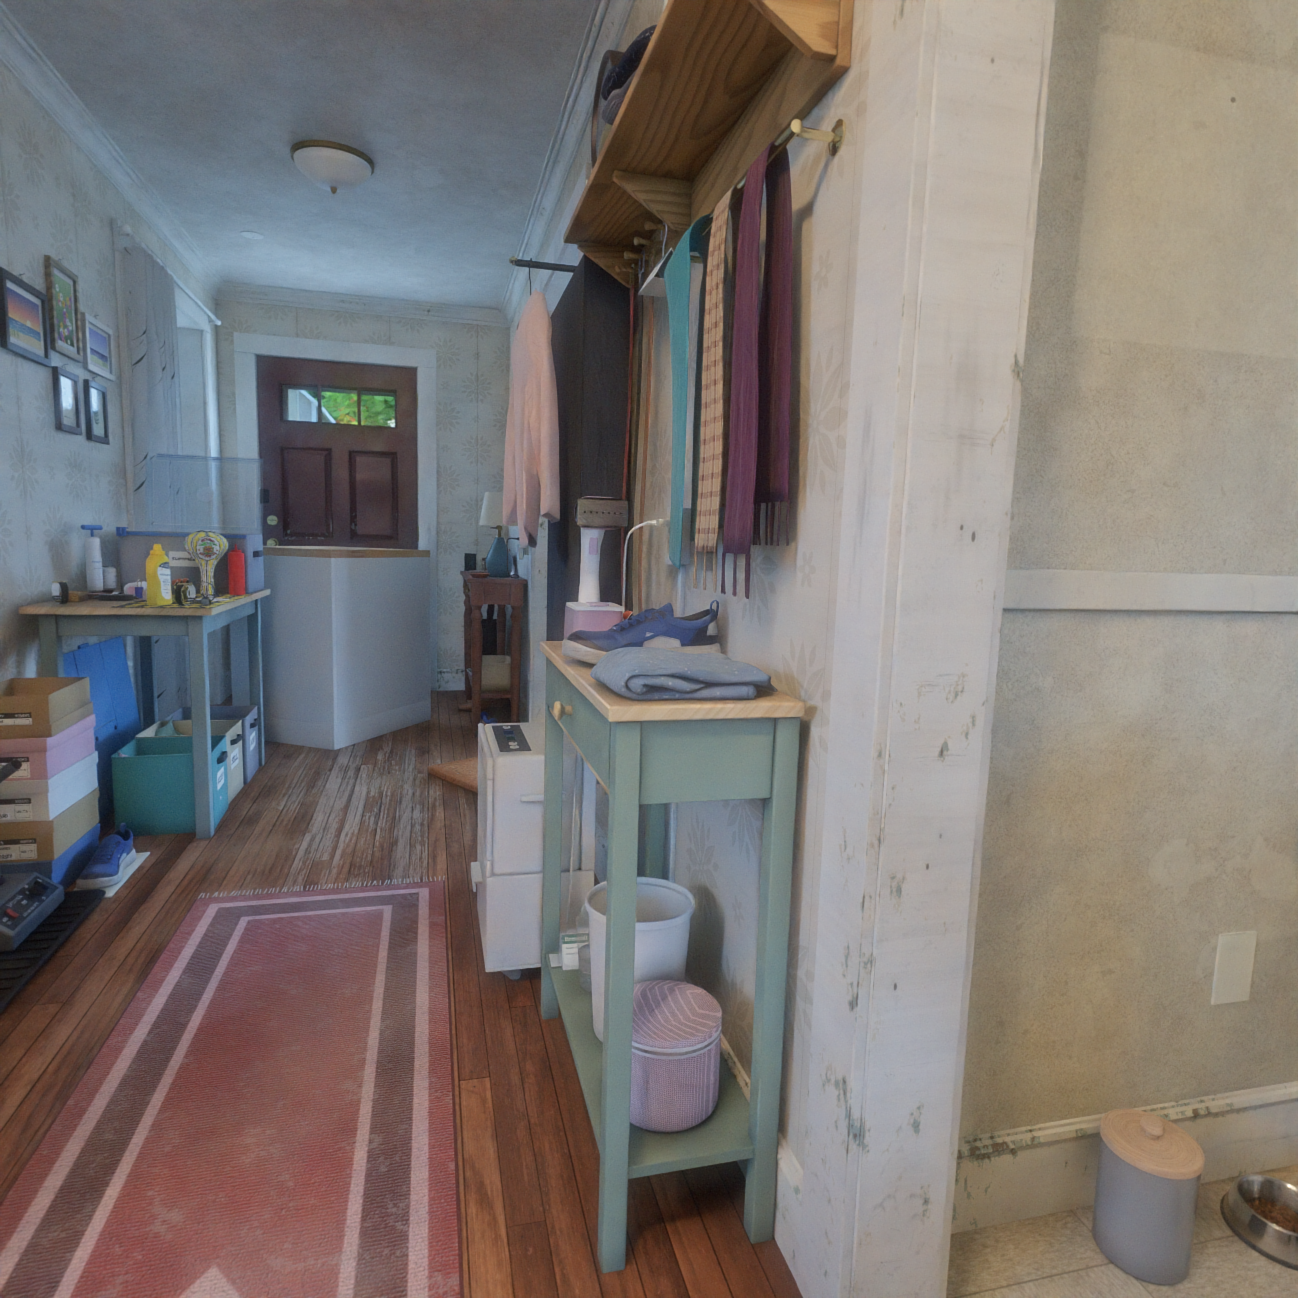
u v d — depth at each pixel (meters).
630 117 1.349
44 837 2.222
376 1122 1.425
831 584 1.074
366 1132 1.401
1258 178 1.150
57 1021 1.700
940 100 0.852
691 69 1.208
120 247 3.305
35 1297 1.089
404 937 2.080
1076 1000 1.261
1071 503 1.143
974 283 0.889
